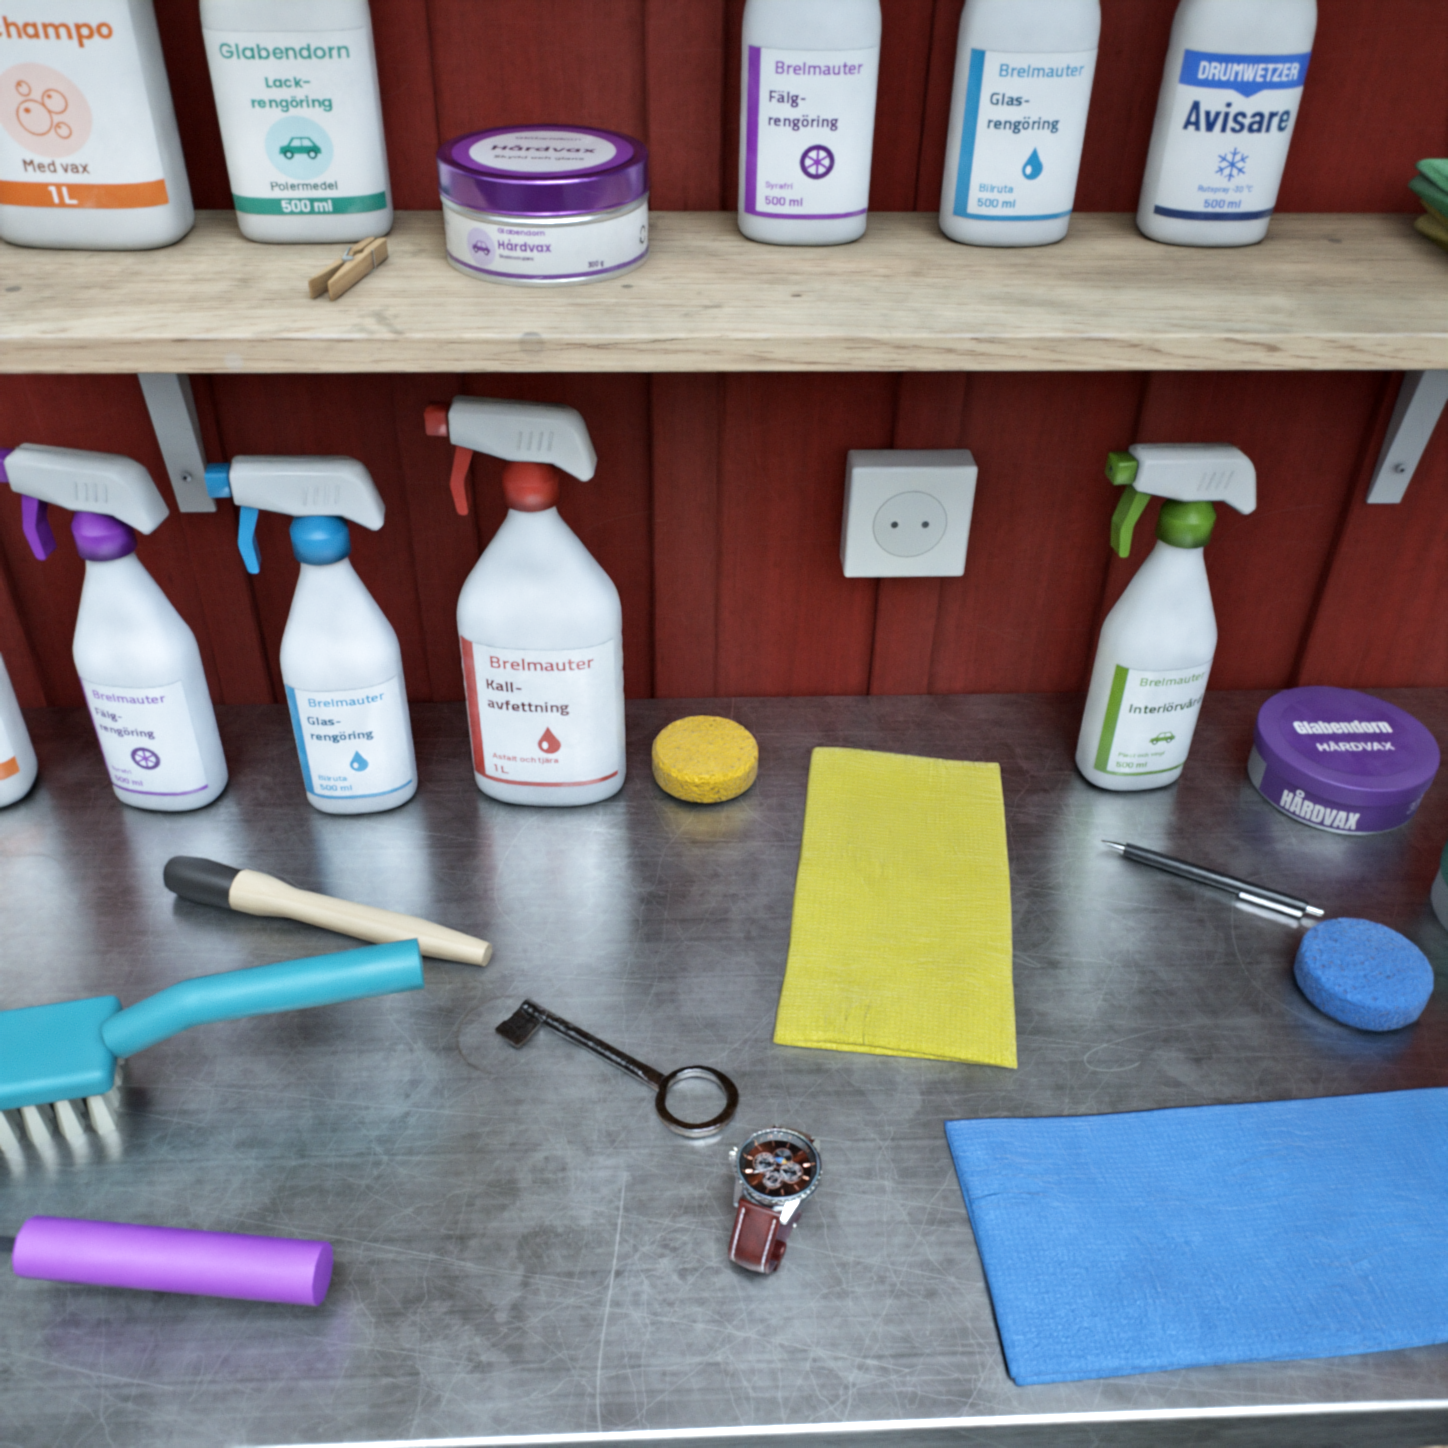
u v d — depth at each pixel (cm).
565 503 99.5
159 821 95.1
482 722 93.2
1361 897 91.3
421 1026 81.3
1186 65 77.1
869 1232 71.1
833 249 81.0
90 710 91.9
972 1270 69.5
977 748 103.1
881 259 79.8
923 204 87.0
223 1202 71.8
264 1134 75.1
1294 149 87.6
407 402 93.0
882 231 83.8
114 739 92.3
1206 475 86.5
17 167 75.7
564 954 86.0
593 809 96.9
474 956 83.9
